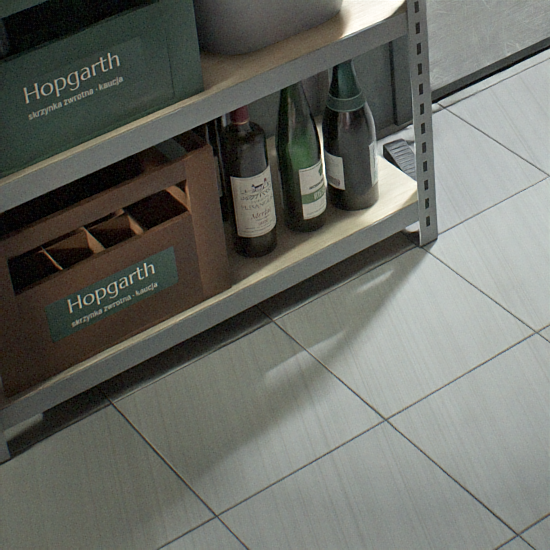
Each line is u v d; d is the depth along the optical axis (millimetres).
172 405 2471
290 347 2575
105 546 2228
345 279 2714
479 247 2768
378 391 2476
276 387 2496
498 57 3226
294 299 2676
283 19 2453
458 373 2501
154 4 2249
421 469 2329
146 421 2443
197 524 2258
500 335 2571
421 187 2713
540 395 2447
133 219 2549
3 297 2279
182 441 2403
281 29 2462
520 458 2336
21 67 2152
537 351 2534
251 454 2373
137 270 2417
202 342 2595
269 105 2894
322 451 2371
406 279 2706
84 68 2216
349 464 2345
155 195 2649
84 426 2440
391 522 2243
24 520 2276
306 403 2461
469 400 2447
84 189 2667
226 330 2617
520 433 2380
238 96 2390
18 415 2361
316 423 2423
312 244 2638
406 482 2308
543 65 3262
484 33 3174
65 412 2468
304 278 2627
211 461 2364
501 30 3201
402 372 2510
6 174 2202
